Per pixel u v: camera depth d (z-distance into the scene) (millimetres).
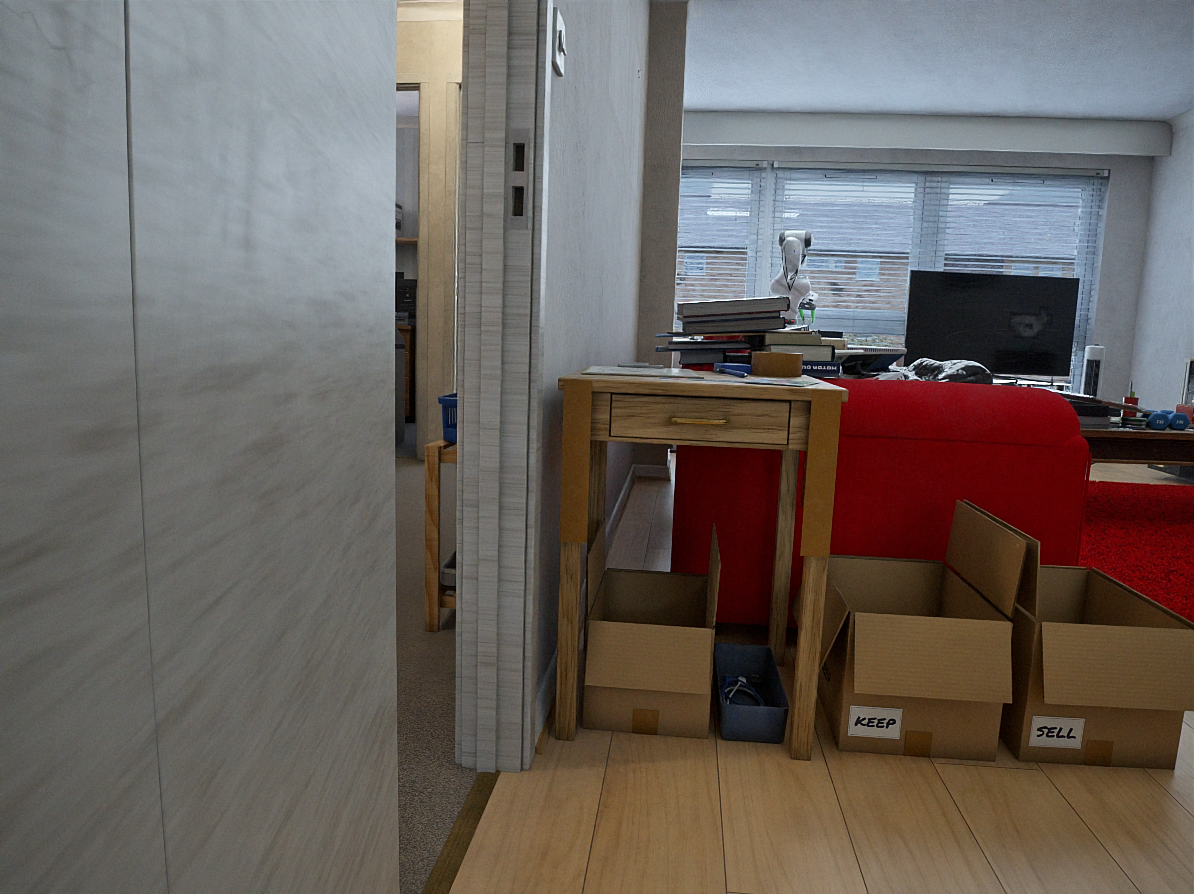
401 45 4162
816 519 1335
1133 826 1224
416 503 3370
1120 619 1592
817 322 6383
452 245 4265
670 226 3947
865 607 1781
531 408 1260
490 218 1206
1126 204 5890
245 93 213
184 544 184
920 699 1416
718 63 4860
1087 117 5598
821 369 1883
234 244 209
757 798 1288
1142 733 1391
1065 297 5513
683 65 3833
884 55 4591
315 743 298
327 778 316
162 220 169
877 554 1852
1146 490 4075
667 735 1483
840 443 1826
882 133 5804
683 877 1091
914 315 5489
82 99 137
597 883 1073
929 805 1277
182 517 183
